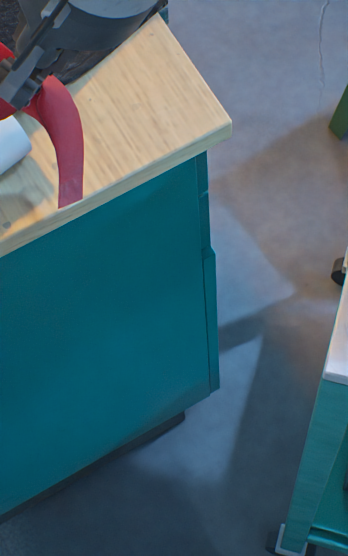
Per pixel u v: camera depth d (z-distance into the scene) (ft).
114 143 2.796
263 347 5.399
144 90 2.855
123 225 3.069
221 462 5.179
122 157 2.778
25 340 3.387
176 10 6.241
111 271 3.289
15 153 2.692
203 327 4.174
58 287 3.188
